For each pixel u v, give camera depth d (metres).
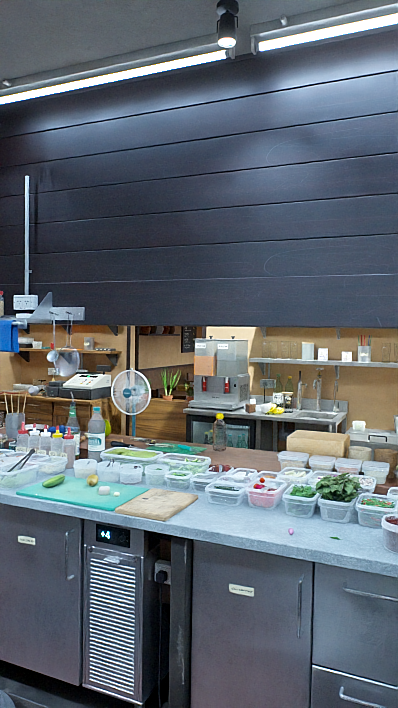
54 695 2.144
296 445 2.357
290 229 2.150
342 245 2.070
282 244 2.165
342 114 2.056
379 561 1.530
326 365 4.450
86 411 4.791
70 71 2.331
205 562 1.809
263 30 1.980
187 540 1.812
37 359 5.671
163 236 2.381
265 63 2.172
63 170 2.589
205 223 2.298
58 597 2.065
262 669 1.737
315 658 1.666
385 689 1.584
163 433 5.087
